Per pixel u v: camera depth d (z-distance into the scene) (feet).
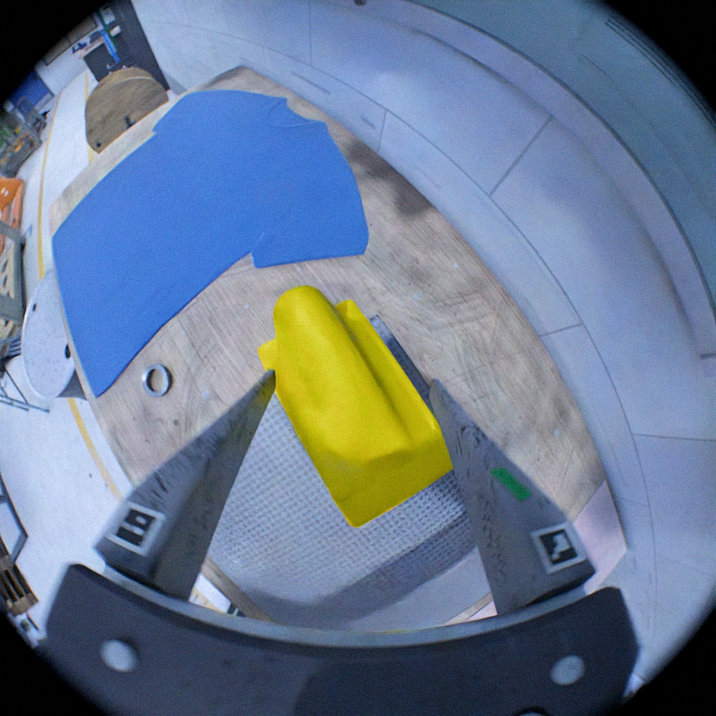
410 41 0.698
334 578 1.305
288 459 1.369
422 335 1.485
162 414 1.338
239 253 1.458
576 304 1.126
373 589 1.309
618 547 1.421
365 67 1.014
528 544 0.165
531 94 0.511
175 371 1.370
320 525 1.340
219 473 0.258
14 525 2.967
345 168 1.565
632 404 1.040
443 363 1.477
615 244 0.733
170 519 0.168
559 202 0.858
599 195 0.666
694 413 0.622
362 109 1.351
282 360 0.495
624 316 0.875
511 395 1.487
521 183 0.960
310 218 1.500
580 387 1.417
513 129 0.774
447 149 1.155
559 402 1.508
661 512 0.959
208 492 0.230
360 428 0.415
